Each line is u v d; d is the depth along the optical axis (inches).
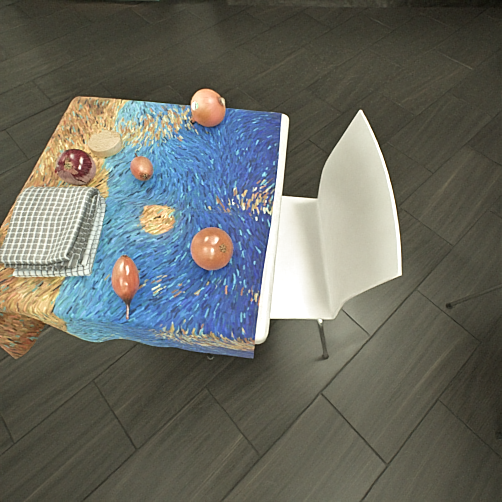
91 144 30.48
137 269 23.96
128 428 46.54
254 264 25.45
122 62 86.08
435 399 48.08
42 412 47.57
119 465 44.49
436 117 75.75
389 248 26.05
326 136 73.12
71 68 84.96
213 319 23.41
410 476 43.75
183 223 27.11
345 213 34.13
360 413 47.26
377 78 82.43
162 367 50.40
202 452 45.12
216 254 23.03
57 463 44.66
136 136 31.94
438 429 46.28
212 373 49.96
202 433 46.19
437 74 82.95
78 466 44.47
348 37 90.70
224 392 48.69
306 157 70.25
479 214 63.20
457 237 60.86
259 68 84.57
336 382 49.24
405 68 84.29
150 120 32.97
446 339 52.13
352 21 94.31
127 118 33.13
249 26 93.50
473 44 88.58
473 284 56.47
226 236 23.82
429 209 63.83
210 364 50.58
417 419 46.87
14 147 72.08
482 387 48.82
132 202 27.62
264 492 42.99
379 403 47.86
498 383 49.07
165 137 31.85
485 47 87.89
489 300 55.11
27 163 69.91
